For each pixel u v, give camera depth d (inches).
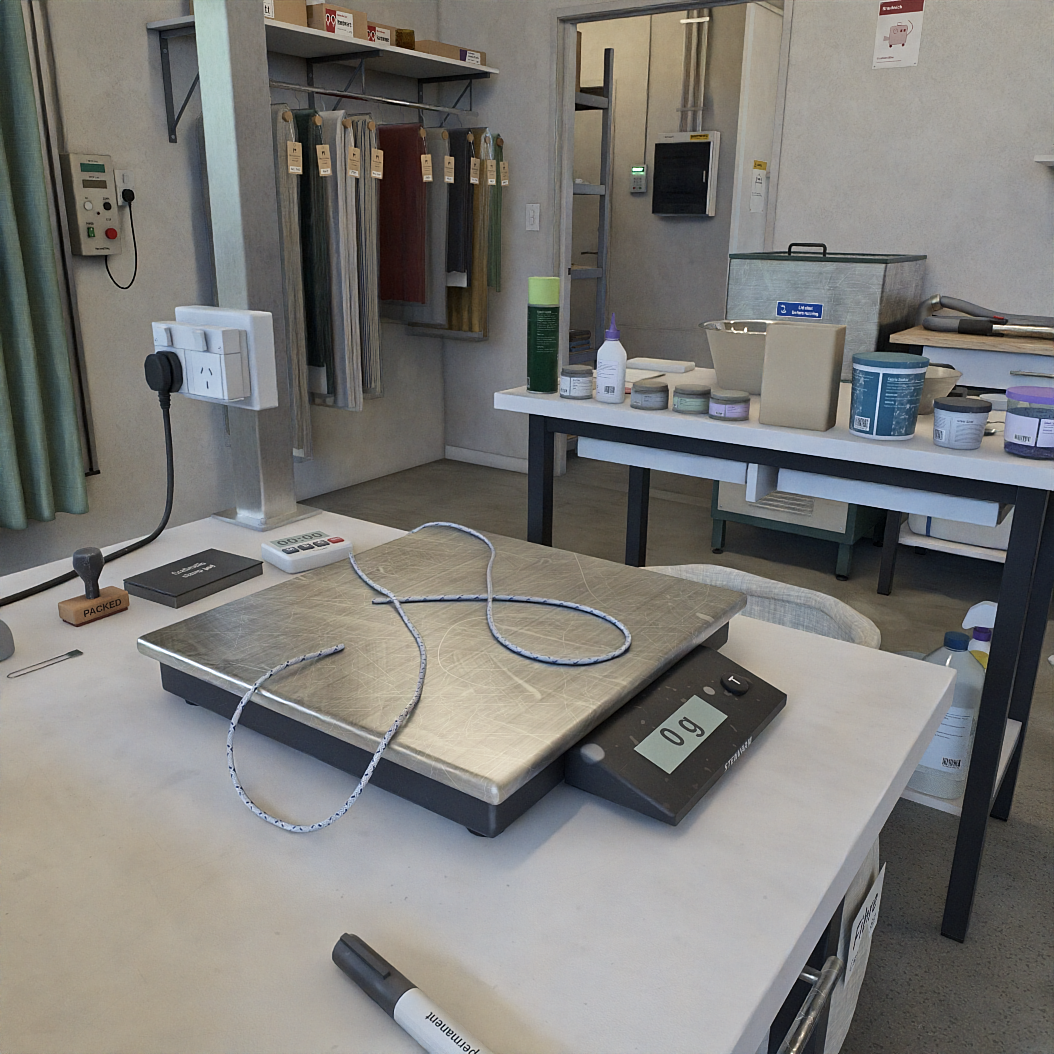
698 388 68.09
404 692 23.45
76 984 17.11
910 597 127.51
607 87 181.85
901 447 58.72
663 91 225.04
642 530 93.90
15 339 114.10
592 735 22.82
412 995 16.16
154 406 140.28
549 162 167.32
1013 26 123.93
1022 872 73.69
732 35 212.85
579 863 20.48
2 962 17.59
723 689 25.91
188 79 135.14
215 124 38.17
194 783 23.19
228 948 17.99
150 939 18.19
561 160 168.17
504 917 18.87
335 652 25.55
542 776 21.88
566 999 16.91
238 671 24.43
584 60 234.55
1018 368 112.26
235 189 38.42
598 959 17.83
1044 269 128.60
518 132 169.81
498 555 33.04
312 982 17.21
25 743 24.84
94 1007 16.61
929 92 131.30
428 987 17.13
